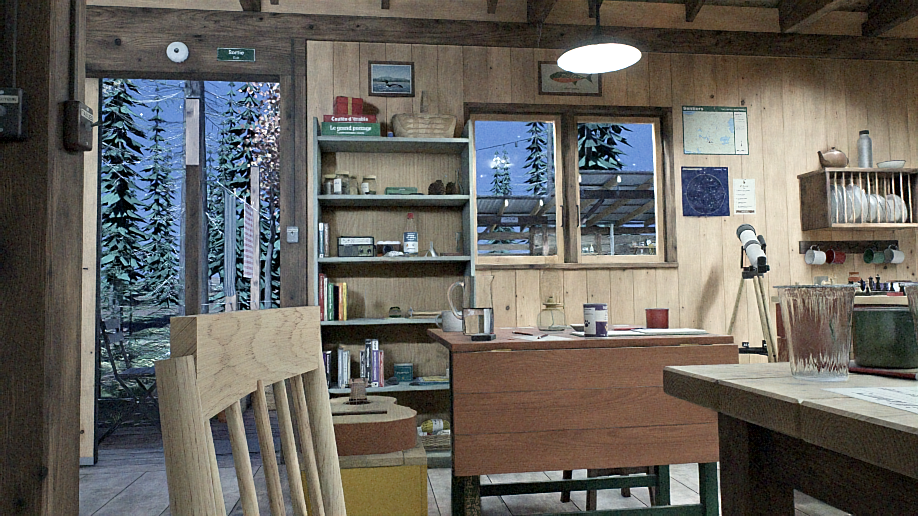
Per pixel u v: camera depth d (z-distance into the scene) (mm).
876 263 4017
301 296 3582
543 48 3884
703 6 4037
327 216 3646
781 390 718
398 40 3736
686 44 3975
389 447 1843
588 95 3886
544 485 2409
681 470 3265
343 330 3623
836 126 4114
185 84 10339
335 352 3610
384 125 3728
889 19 3954
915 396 660
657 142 4035
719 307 3940
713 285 3943
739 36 4026
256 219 7210
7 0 1182
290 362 730
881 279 4096
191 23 3586
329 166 3664
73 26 1264
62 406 1218
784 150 4058
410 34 3747
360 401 2283
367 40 3716
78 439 1283
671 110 3965
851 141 4122
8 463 1149
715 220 3969
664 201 4002
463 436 1941
